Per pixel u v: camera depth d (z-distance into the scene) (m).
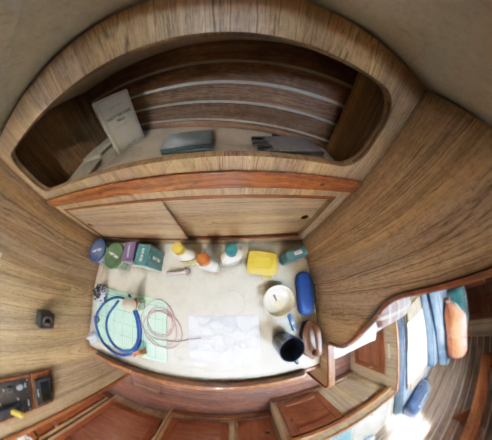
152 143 0.323
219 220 0.377
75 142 0.261
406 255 0.114
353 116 0.194
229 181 0.218
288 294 0.392
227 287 0.420
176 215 0.344
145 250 0.371
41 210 0.165
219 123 0.363
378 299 0.154
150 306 0.360
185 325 0.342
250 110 0.310
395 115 0.084
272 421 0.326
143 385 0.523
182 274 0.436
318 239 0.405
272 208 0.335
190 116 0.353
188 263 0.427
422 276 0.077
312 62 0.155
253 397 0.564
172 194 0.248
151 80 0.240
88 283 0.334
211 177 0.208
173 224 0.366
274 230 0.455
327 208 0.315
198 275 0.437
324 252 0.368
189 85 0.266
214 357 0.289
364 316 0.175
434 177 0.062
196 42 0.148
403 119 0.082
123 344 0.263
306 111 0.268
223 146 0.296
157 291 0.395
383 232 0.169
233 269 0.453
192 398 0.531
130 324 0.311
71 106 0.181
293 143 0.271
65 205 0.223
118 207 0.275
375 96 0.117
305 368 0.252
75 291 0.259
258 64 0.195
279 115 0.302
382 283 0.155
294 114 0.287
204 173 0.201
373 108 0.135
